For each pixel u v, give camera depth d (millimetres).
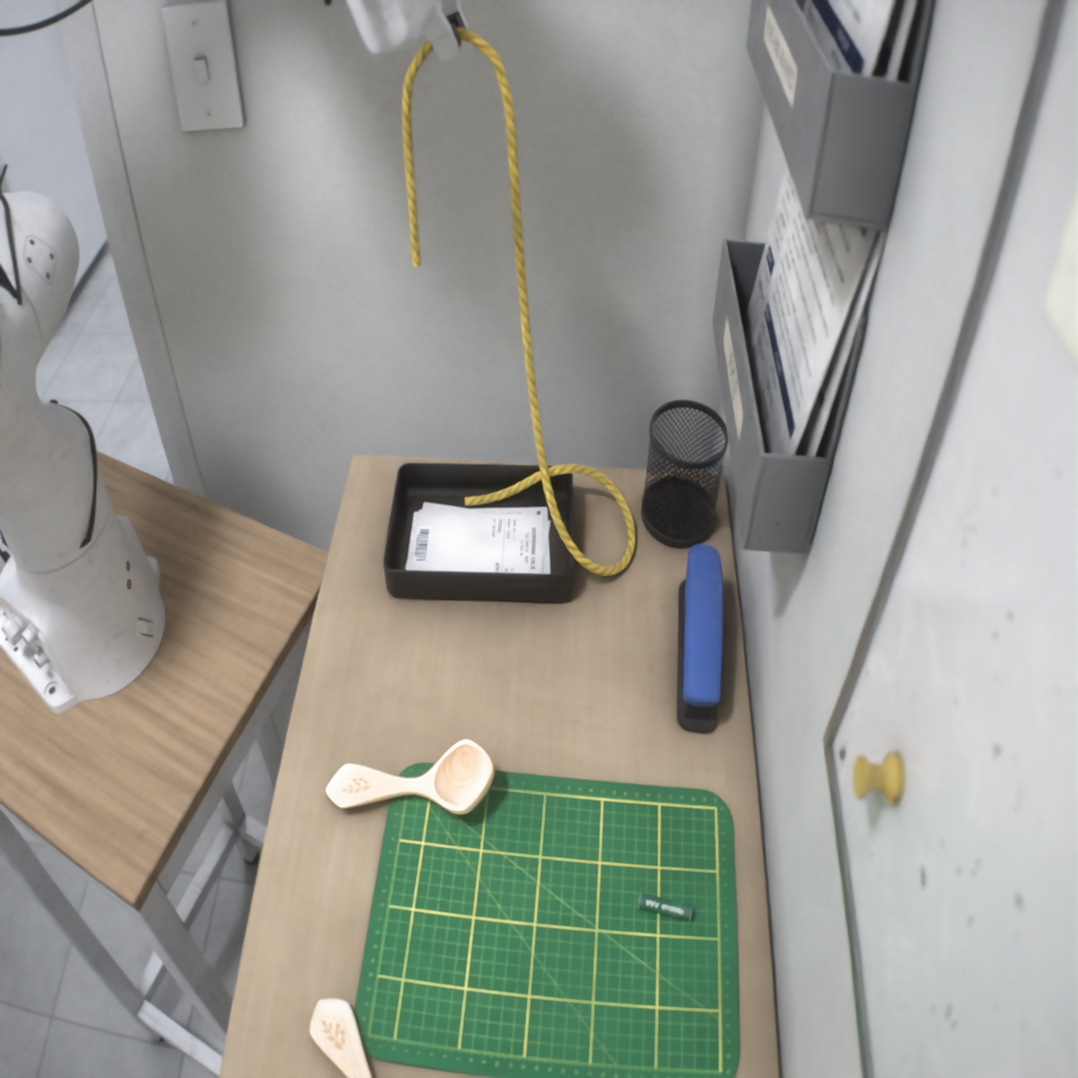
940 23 376
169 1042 1321
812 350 563
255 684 839
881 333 479
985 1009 288
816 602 602
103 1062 1386
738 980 642
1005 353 302
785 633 686
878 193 448
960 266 369
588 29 765
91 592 766
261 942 649
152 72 790
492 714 782
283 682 887
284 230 908
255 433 1089
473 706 786
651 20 755
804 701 621
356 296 960
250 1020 611
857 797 400
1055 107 255
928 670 370
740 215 876
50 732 793
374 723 773
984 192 341
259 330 991
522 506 928
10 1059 1363
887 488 467
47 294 639
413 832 709
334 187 876
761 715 757
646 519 912
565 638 833
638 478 963
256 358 1016
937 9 379
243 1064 591
